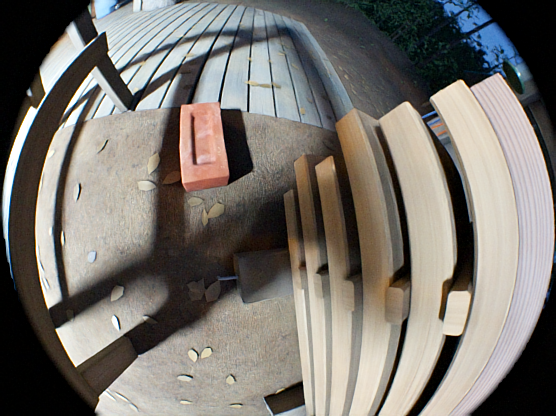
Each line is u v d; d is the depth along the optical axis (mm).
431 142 92
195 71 393
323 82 670
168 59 354
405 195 107
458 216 104
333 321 178
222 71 438
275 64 561
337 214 184
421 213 94
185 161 282
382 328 110
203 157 307
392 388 67
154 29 326
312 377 214
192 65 393
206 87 400
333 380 152
